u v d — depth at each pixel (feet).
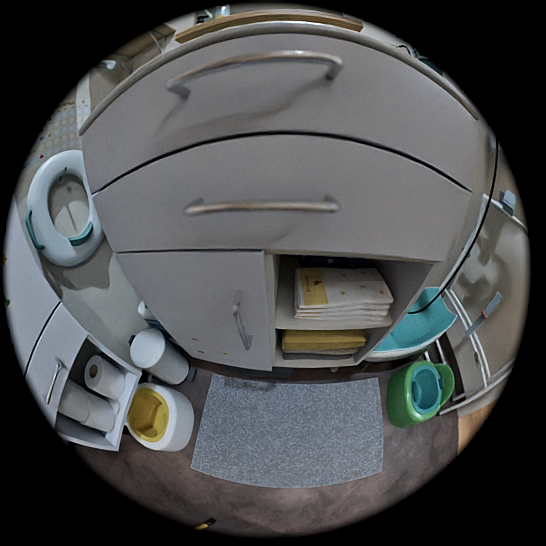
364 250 0.535
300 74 0.207
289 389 1.702
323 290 0.962
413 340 1.314
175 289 0.818
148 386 1.305
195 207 0.398
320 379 1.785
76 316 0.769
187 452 0.947
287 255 1.632
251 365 1.458
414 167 0.302
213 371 1.936
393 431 0.910
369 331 1.268
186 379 1.791
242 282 0.712
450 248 0.427
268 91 0.257
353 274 1.055
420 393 1.109
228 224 0.542
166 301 0.917
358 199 0.426
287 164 0.397
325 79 0.205
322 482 0.614
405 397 1.021
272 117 0.311
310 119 0.301
